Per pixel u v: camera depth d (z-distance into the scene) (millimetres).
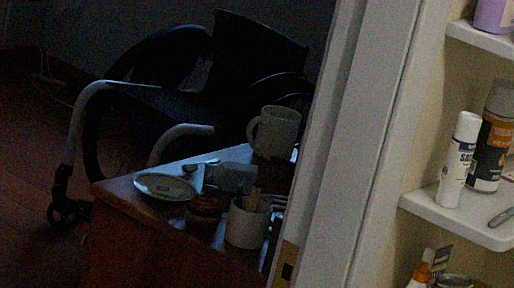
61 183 4260
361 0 1851
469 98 2031
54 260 4194
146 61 4411
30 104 5396
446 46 1903
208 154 2707
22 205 4513
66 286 4054
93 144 4431
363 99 1859
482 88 2055
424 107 1920
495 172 2026
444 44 1895
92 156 4454
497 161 2019
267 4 5065
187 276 2362
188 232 2345
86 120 4437
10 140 5007
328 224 1925
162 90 4424
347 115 1878
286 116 2787
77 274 4142
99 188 2440
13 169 4769
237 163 2562
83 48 5641
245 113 4140
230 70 4540
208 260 2328
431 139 1979
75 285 4074
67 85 5571
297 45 4333
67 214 4372
